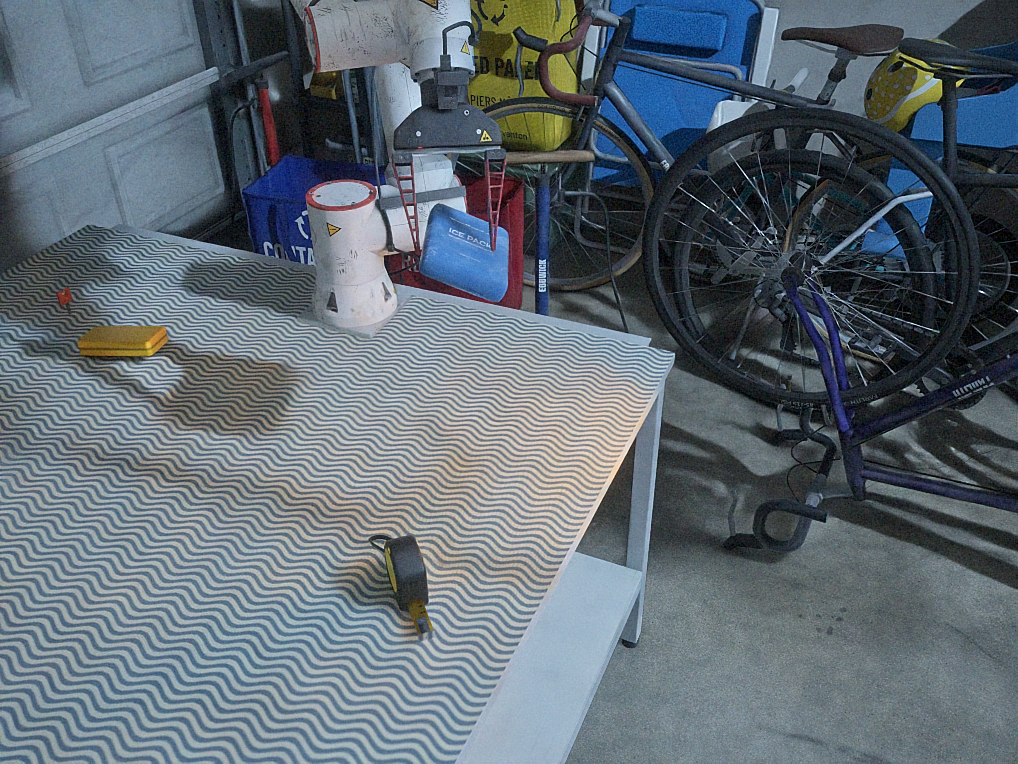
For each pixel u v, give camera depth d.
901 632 1.996
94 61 2.919
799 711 1.846
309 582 1.188
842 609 2.047
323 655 1.097
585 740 1.802
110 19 2.934
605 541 2.221
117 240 1.952
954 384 1.924
